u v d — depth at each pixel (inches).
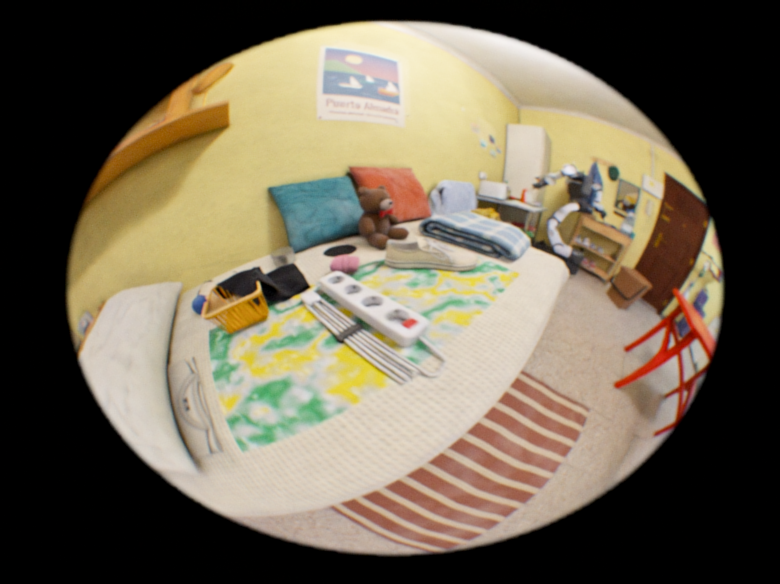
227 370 8.54
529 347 11.21
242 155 14.01
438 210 42.96
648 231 25.54
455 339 11.75
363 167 26.12
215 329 11.59
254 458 3.64
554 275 18.92
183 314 12.68
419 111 23.33
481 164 48.51
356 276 18.38
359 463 4.82
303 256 22.99
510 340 11.24
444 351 10.97
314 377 9.24
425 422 7.01
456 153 38.92
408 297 15.54
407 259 18.49
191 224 15.01
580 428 12.76
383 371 9.83
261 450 4.33
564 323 37.95
